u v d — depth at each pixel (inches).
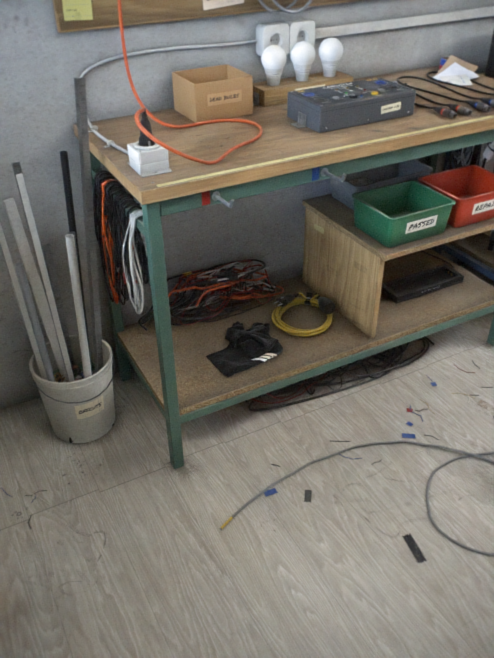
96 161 69.20
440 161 95.92
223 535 65.83
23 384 81.53
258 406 81.67
